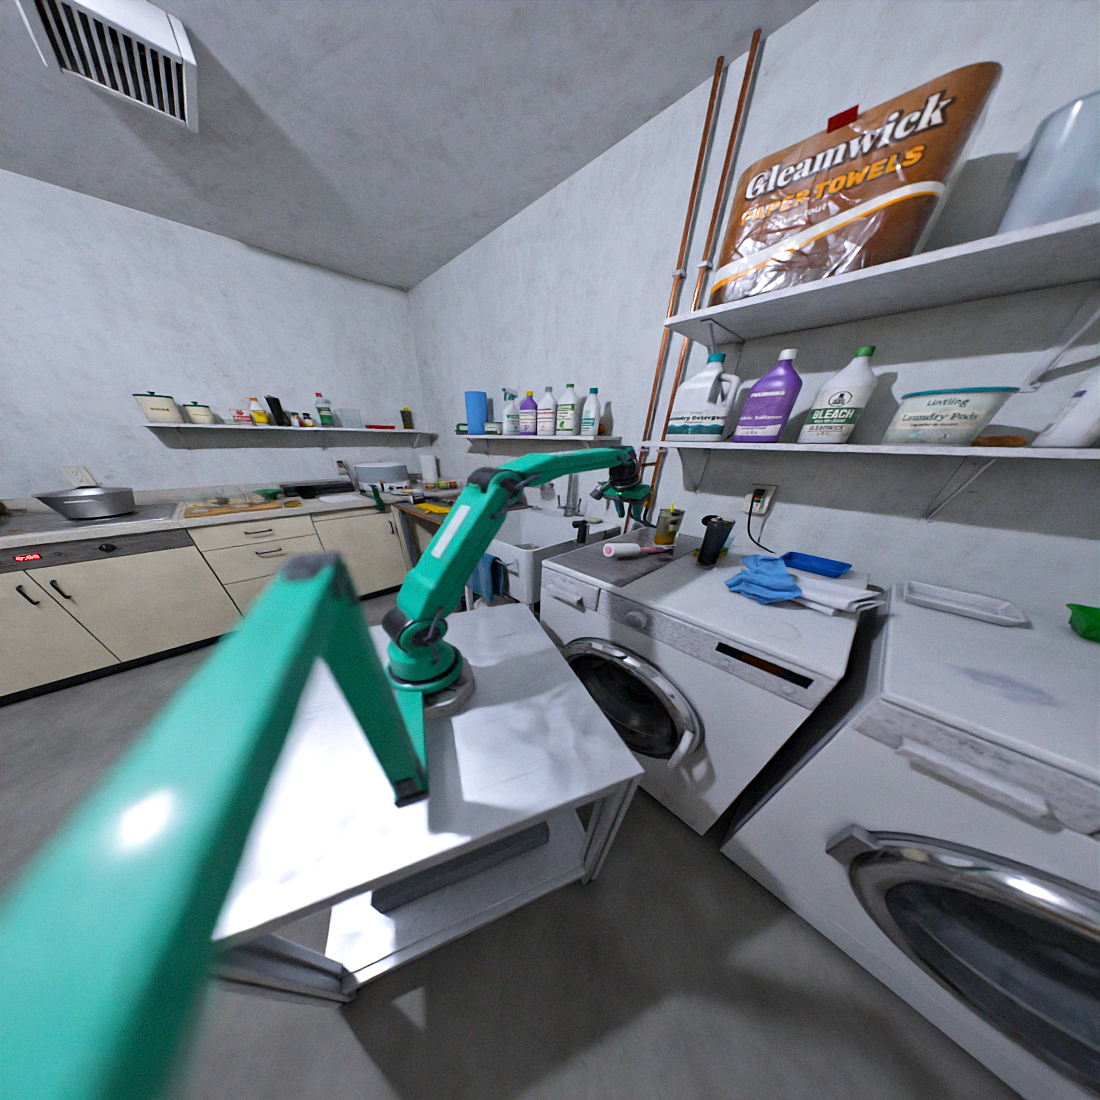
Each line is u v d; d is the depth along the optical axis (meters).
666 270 1.012
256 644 0.126
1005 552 0.750
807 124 0.723
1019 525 0.722
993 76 0.466
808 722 0.773
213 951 0.062
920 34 0.598
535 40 0.729
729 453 1.077
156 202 1.259
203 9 0.684
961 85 0.471
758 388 0.789
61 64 0.741
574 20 0.694
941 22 0.581
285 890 0.351
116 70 0.749
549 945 0.704
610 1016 0.618
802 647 0.556
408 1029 0.602
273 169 1.095
